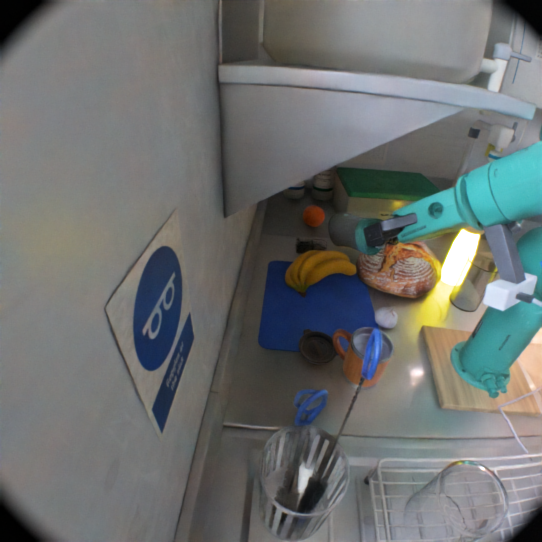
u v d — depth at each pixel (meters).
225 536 0.377
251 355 0.626
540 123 1.124
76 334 0.135
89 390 0.147
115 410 0.174
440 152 1.247
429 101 0.336
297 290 0.778
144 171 0.190
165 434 0.266
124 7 0.138
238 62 0.394
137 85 0.167
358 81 0.329
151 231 0.209
